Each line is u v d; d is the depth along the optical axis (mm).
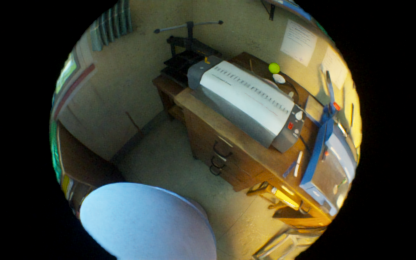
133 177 1175
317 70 518
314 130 526
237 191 1088
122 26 429
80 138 687
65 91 398
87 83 552
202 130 687
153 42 777
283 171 441
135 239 154
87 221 133
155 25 676
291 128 389
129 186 296
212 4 630
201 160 1172
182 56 902
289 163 455
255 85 490
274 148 485
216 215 1038
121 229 158
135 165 1234
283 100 460
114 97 812
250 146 490
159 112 1349
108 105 803
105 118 837
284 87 652
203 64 538
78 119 610
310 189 351
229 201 1100
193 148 1056
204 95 518
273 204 919
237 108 492
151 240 169
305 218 530
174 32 842
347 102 421
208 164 1085
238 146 491
